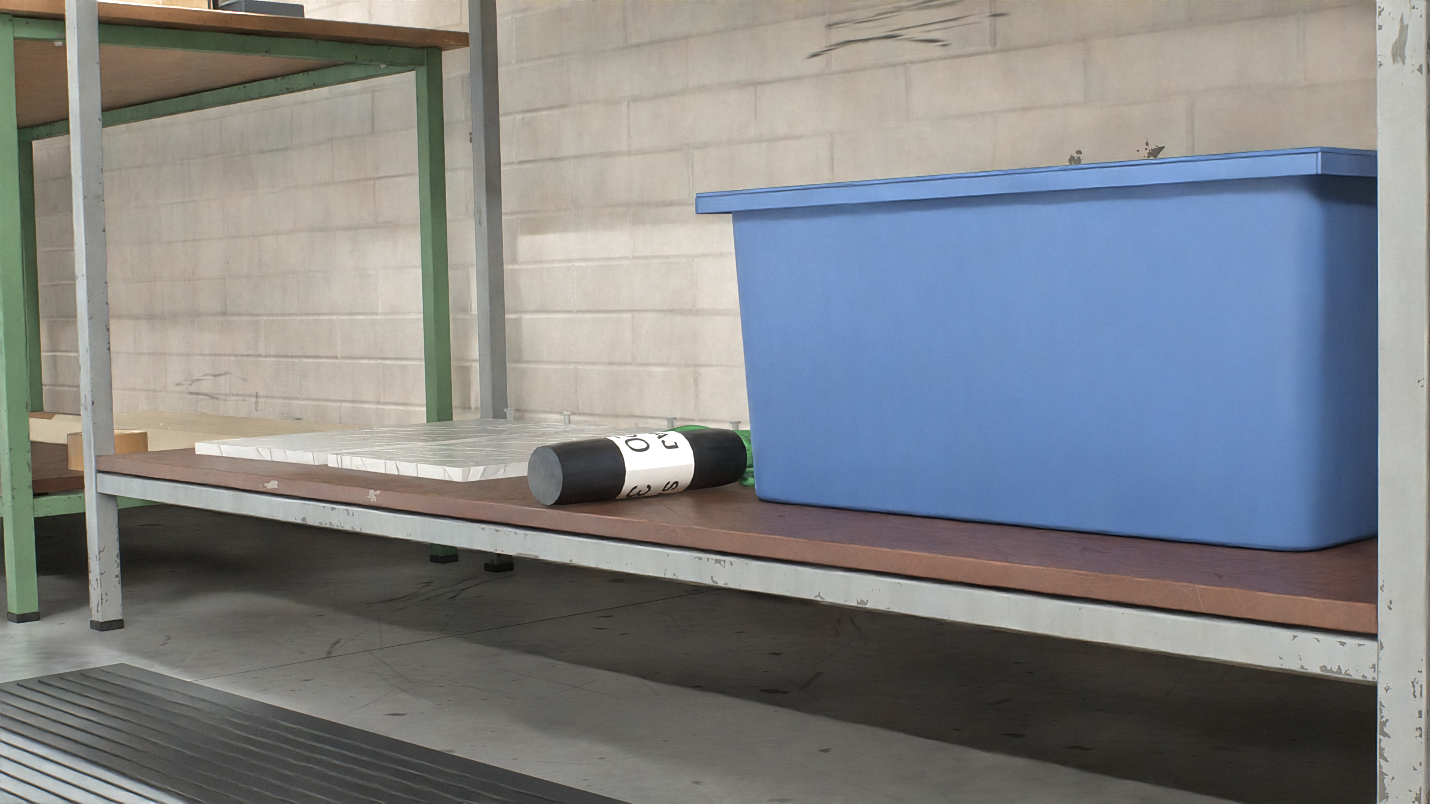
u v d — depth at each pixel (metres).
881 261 1.499
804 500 1.592
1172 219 1.297
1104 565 1.229
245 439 2.300
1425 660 1.036
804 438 1.584
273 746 1.668
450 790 1.497
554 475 1.606
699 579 1.481
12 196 2.343
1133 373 1.334
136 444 2.543
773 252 1.588
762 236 1.595
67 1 2.263
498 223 2.694
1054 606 1.226
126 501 2.465
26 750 1.660
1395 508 1.043
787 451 1.601
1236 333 1.269
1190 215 1.286
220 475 2.050
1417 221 1.023
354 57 2.684
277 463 2.119
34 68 2.891
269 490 1.973
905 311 1.486
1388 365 1.041
